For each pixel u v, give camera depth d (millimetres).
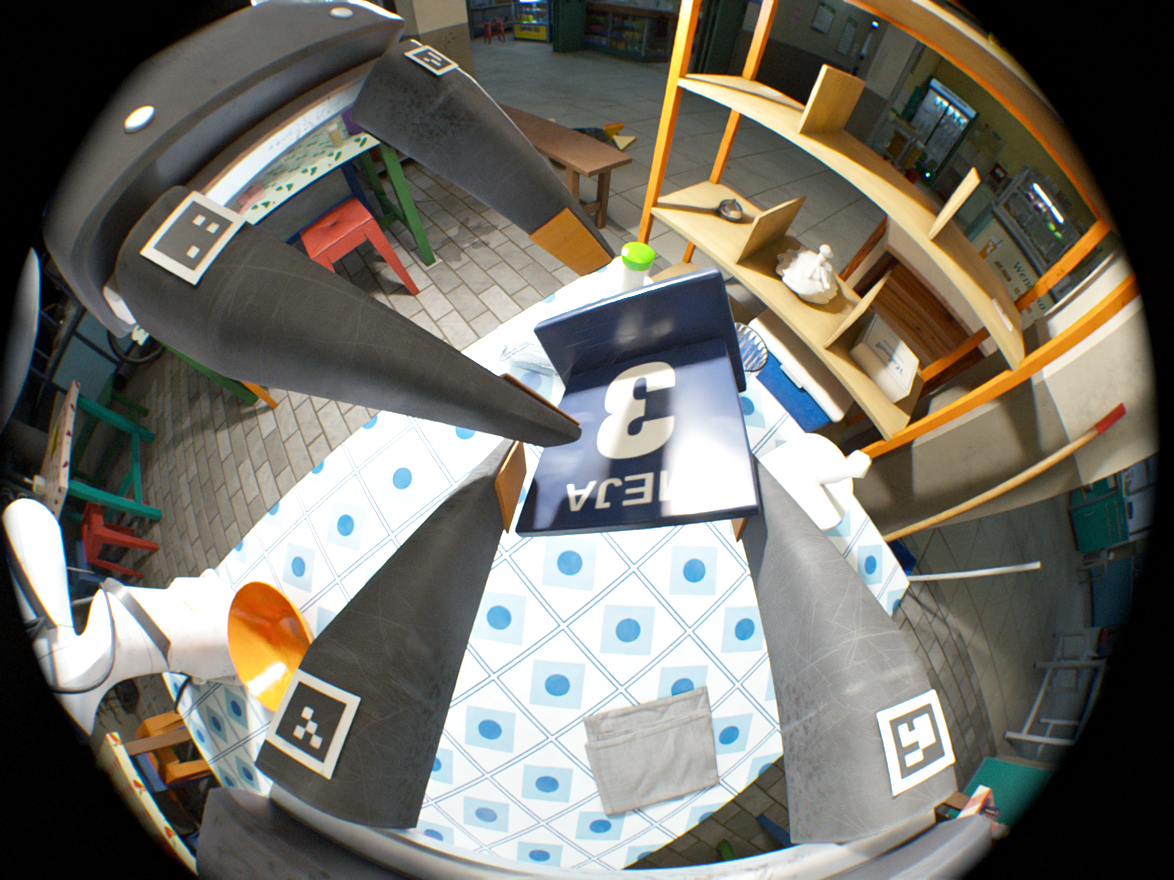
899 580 363
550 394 437
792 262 718
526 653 342
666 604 362
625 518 77
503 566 372
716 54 1946
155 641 155
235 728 254
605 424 105
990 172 1521
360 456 406
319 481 393
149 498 1027
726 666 338
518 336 463
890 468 794
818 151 393
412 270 1446
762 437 427
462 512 66
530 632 350
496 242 1499
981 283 327
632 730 311
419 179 1722
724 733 309
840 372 689
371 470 400
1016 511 1117
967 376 588
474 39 3856
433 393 55
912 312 880
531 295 1394
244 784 212
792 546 56
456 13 868
